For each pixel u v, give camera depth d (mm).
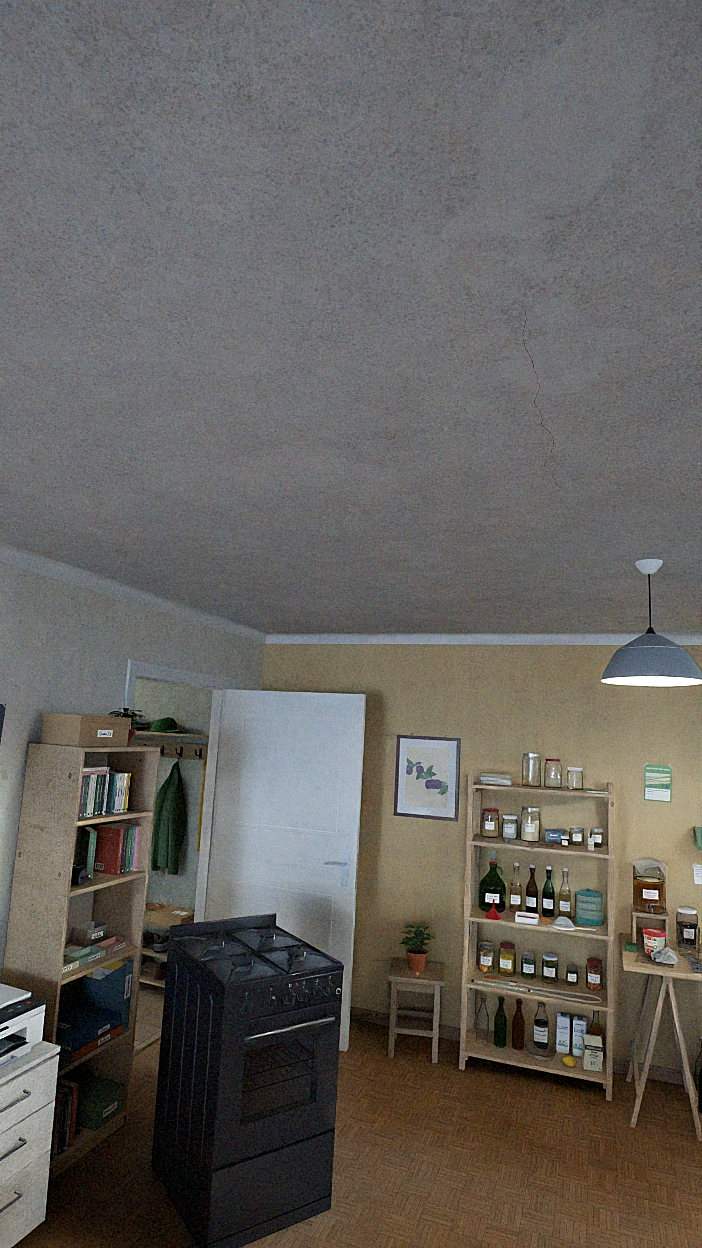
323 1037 2435
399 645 4425
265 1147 2253
